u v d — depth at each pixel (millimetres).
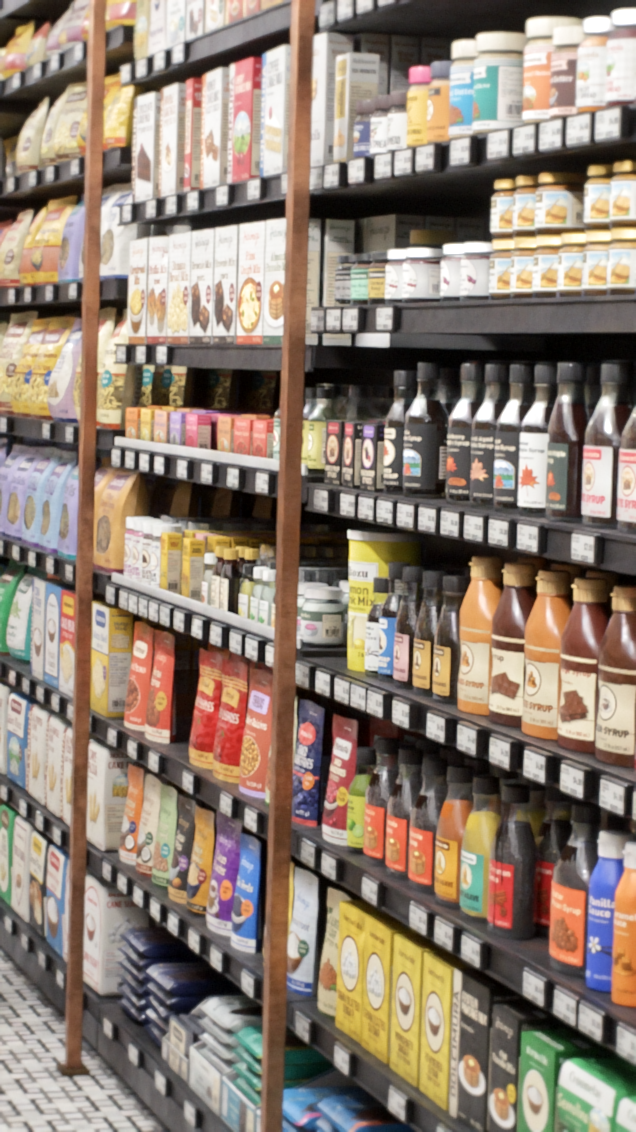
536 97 3295
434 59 4138
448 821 3563
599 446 3102
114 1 5342
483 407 3475
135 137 5188
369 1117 4012
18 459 6379
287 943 4042
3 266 6345
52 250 5942
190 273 4814
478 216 4585
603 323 3047
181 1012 4990
